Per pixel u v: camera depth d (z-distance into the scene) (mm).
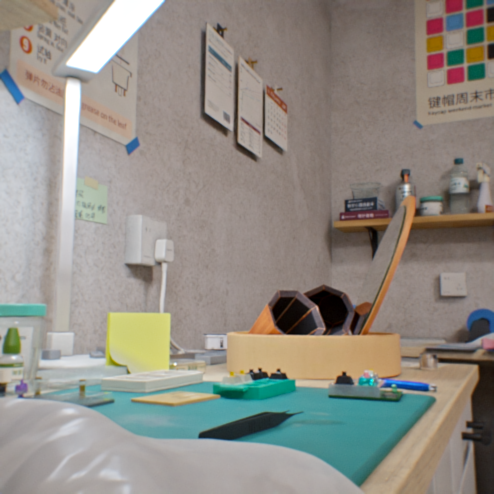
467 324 2018
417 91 2301
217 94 1392
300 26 2076
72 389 560
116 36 701
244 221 1556
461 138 2217
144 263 1052
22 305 611
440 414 457
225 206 1451
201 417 406
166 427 368
